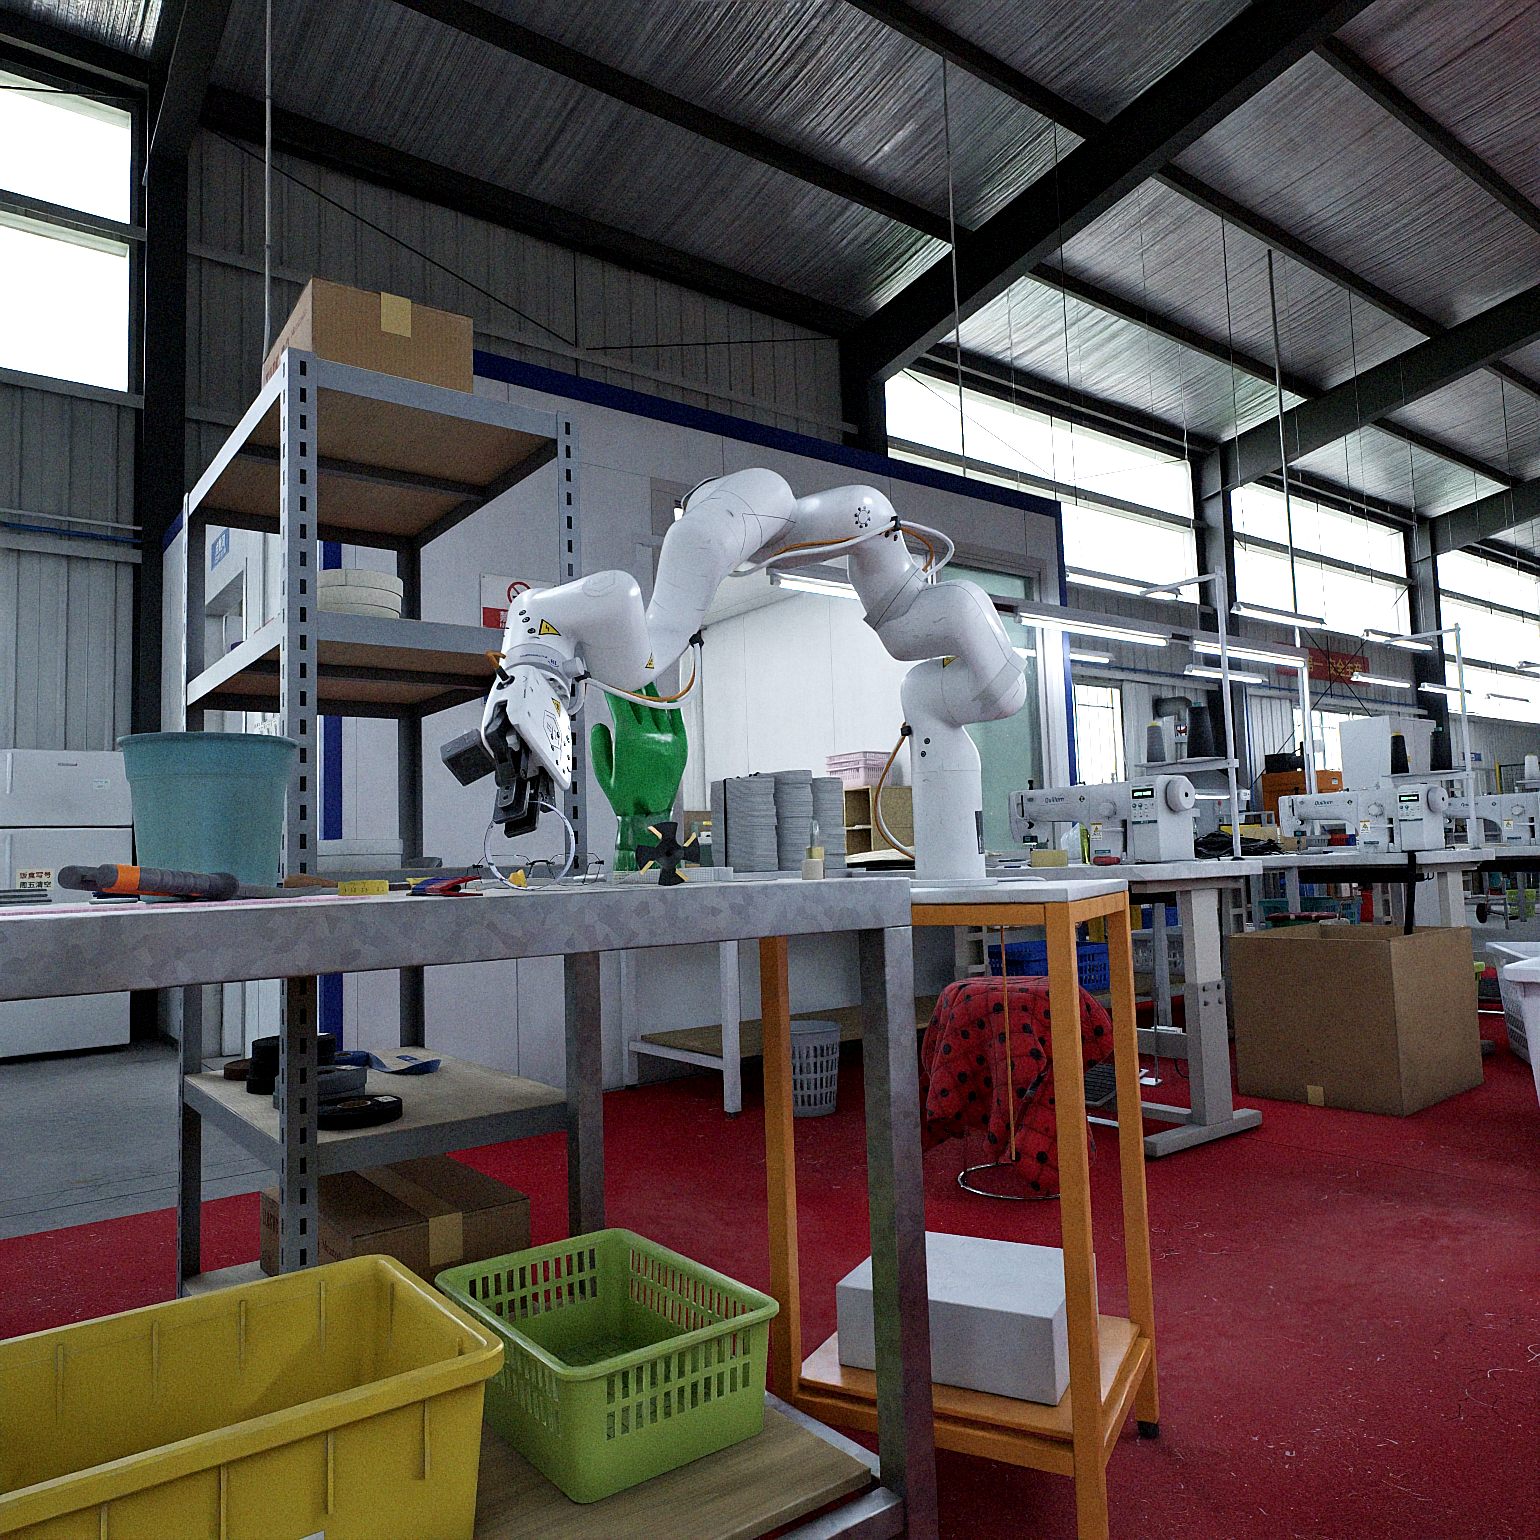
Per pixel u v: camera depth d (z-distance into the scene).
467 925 0.865
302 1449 0.920
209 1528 0.878
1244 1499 1.381
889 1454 1.101
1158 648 12.205
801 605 7.588
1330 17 6.408
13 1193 2.959
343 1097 1.658
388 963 0.826
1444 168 8.634
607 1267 1.451
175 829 1.061
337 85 6.640
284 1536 0.911
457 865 3.825
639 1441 1.096
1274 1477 1.427
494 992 3.866
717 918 1.005
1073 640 11.330
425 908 0.846
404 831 2.312
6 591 5.912
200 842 1.065
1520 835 5.010
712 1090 3.996
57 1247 2.499
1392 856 3.982
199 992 2.058
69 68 6.212
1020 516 5.791
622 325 8.385
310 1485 0.924
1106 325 10.205
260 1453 0.901
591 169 7.526
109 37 6.170
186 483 6.483
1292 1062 3.516
